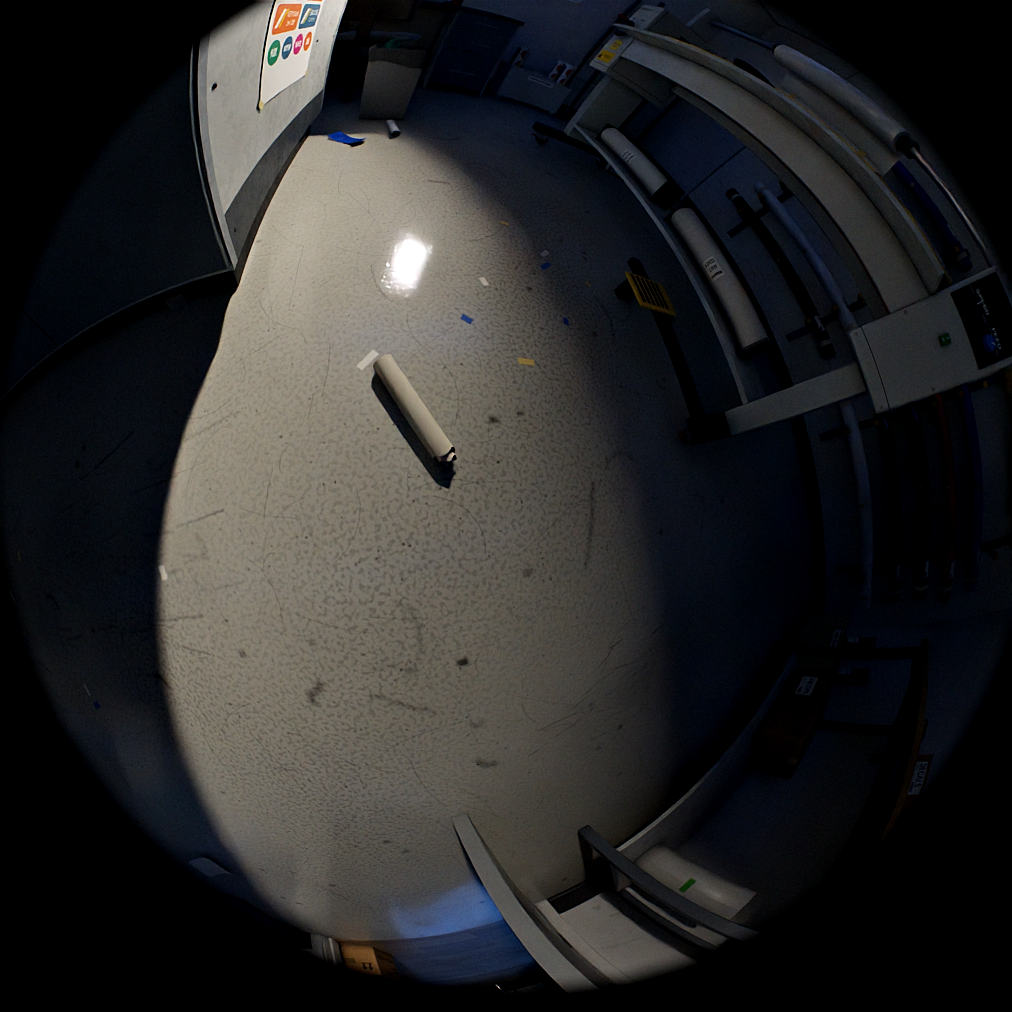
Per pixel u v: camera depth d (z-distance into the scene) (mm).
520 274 743
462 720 460
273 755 274
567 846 428
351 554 458
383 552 482
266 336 444
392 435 528
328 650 399
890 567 843
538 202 880
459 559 535
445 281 640
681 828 429
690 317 1133
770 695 727
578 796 498
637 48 344
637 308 944
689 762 679
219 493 367
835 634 925
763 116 251
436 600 502
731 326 798
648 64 384
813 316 1197
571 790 497
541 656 558
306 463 452
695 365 1037
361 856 230
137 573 236
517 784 456
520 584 573
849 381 440
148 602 237
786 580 1178
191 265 248
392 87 522
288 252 479
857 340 354
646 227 1234
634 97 709
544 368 703
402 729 410
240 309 419
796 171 293
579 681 579
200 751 180
